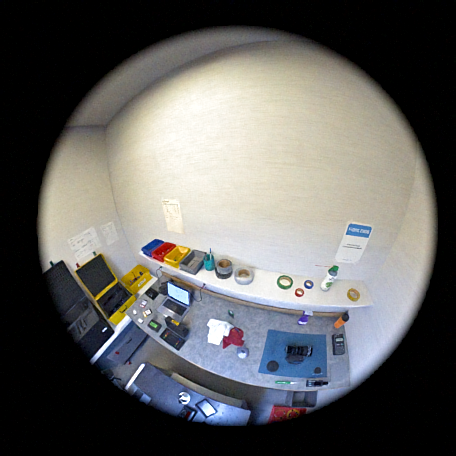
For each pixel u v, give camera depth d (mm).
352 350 501
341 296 603
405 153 270
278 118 494
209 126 609
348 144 425
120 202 1235
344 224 595
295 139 516
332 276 610
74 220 766
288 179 614
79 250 834
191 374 911
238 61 370
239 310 1103
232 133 596
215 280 821
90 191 929
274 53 295
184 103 571
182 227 995
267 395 671
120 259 1453
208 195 802
